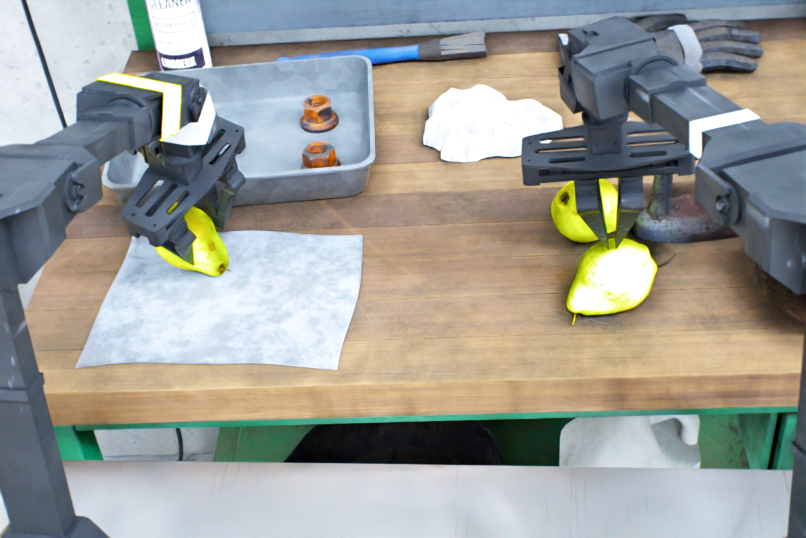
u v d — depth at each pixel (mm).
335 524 1060
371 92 1394
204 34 1524
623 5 1589
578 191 1048
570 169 1022
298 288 1207
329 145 1342
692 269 1186
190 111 1037
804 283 677
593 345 1113
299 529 1059
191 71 1466
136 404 1125
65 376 1135
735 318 1127
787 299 1065
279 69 1467
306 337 1149
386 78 1512
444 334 1140
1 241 715
